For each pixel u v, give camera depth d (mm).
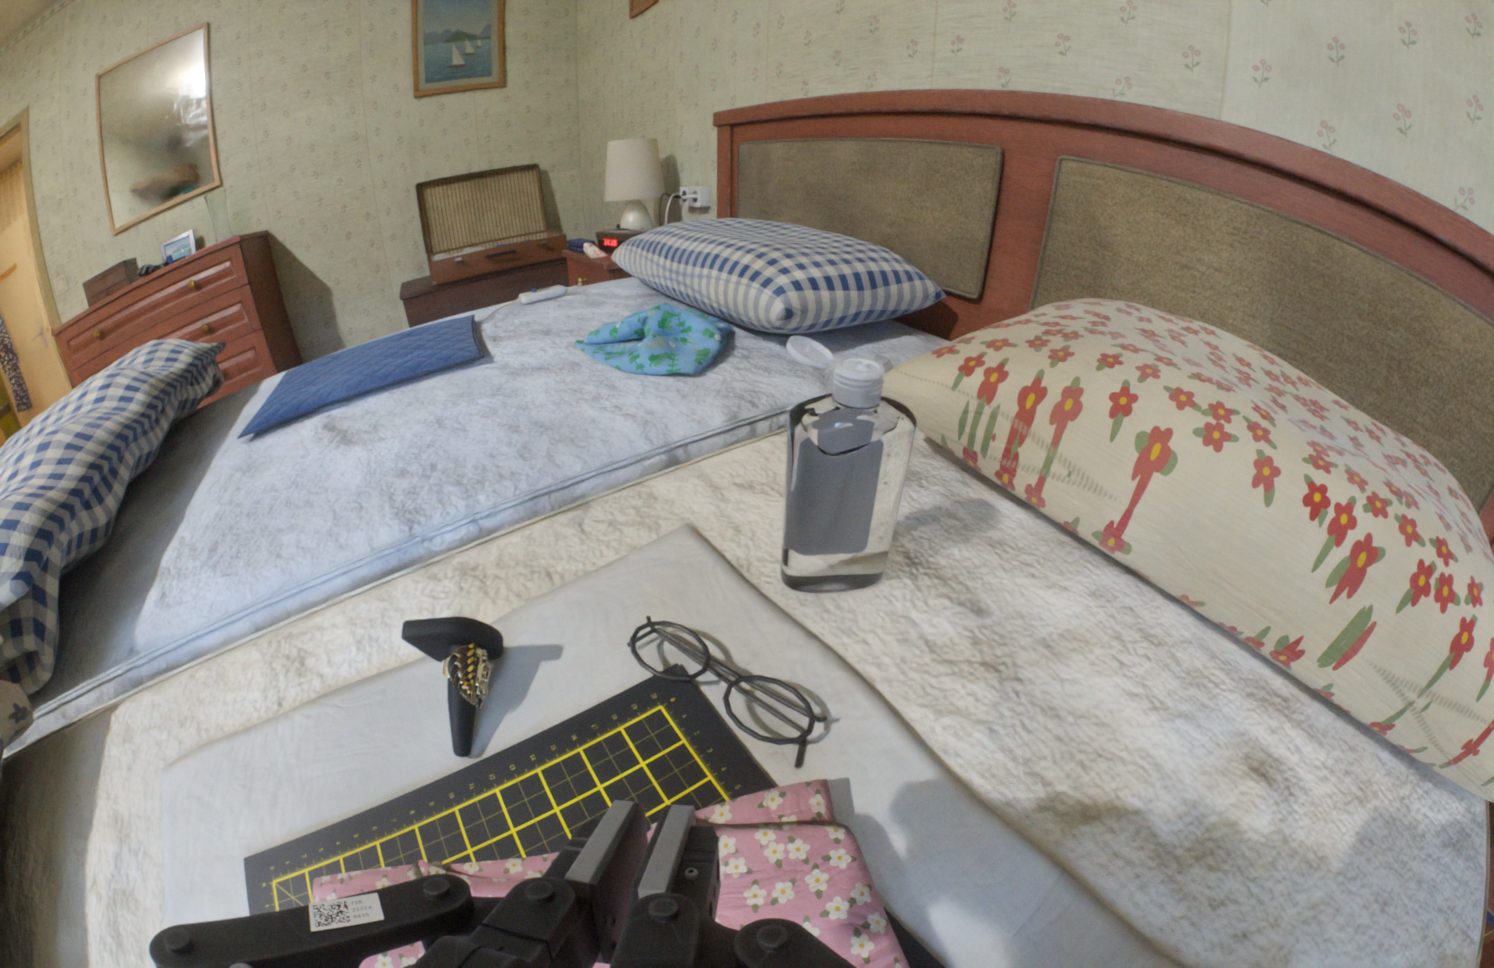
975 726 257
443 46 1391
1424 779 142
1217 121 378
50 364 1102
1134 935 143
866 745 244
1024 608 332
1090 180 562
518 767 218
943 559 373
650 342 656
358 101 1308
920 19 668
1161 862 174
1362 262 299
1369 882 110
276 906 119
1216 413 258
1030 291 738
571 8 1621
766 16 926
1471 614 110
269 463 465
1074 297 663
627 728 245
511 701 253
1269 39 279
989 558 375
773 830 186
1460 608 117
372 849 163
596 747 234
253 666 238
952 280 833
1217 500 247
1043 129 593
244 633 287
